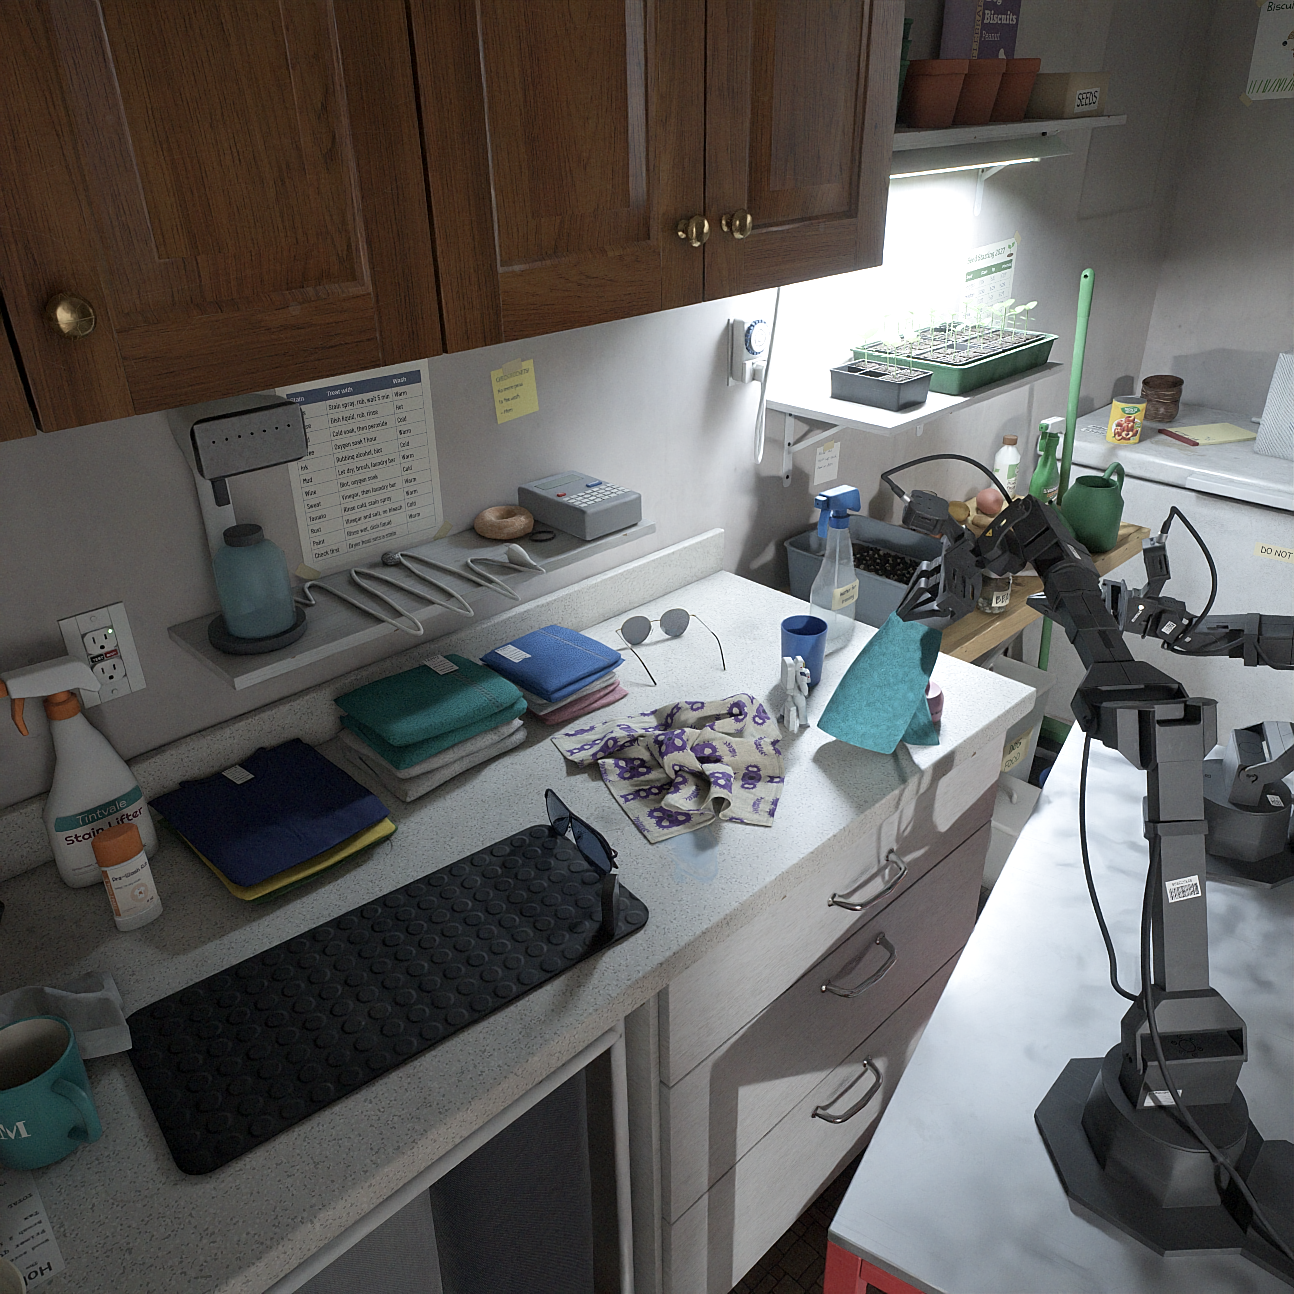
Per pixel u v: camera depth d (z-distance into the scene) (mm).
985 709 1521
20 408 814
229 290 901
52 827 1167
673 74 1145
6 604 1151
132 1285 811
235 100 851
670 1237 1372
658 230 1203
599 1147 1408
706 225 1207
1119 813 1492
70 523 1169
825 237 1409
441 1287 1201
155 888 1161
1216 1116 965
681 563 1878
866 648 1377
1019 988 1209
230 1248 834
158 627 1276
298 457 1138
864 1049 1625
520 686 1507
